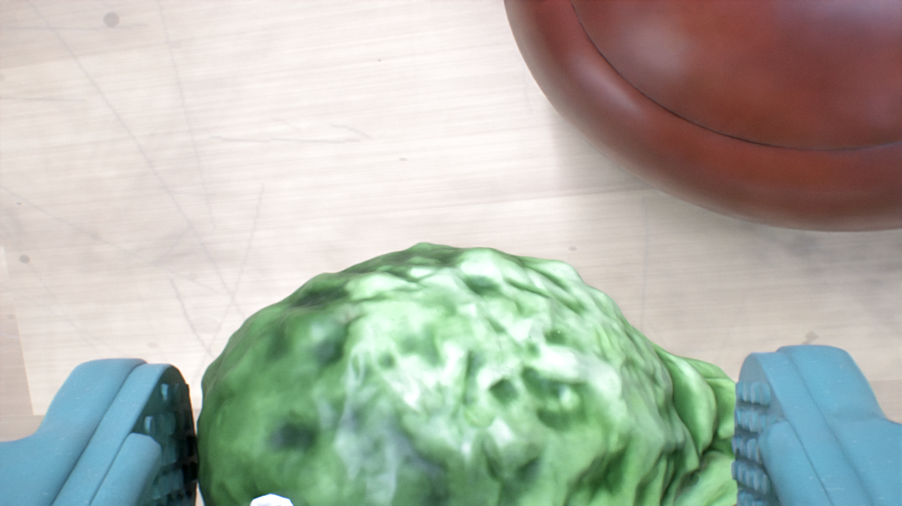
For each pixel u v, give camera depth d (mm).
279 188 262
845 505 119
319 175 260
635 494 146
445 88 250
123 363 152
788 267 235
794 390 142
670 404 156
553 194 246
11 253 283
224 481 146
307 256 262
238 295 268
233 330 269
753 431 151
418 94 252
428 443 136
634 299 244
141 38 267
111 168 273
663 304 243
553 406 141
